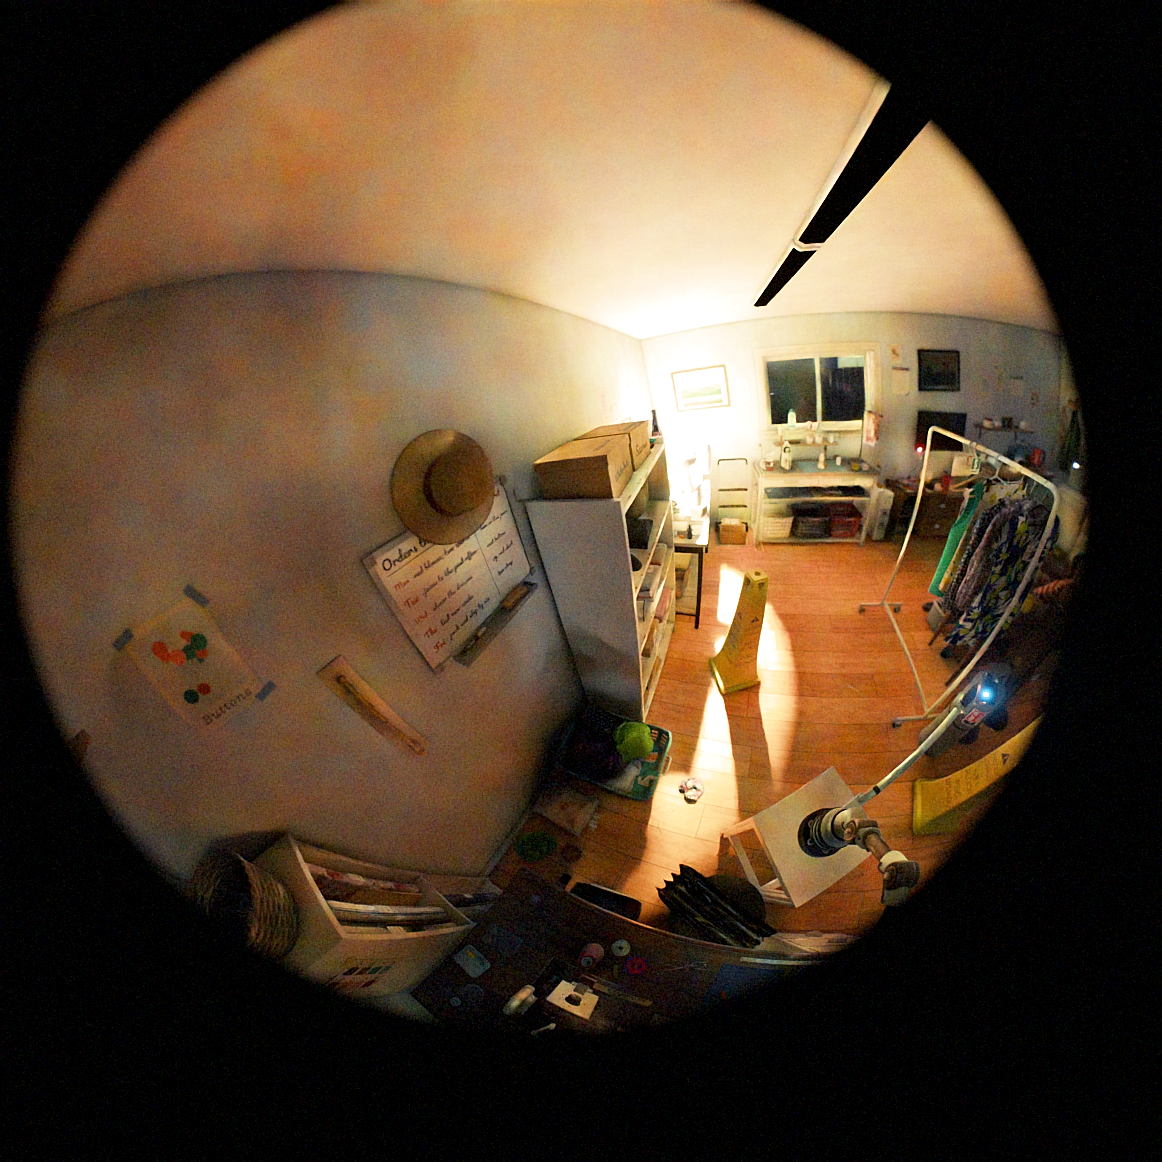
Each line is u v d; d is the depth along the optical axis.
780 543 2.507
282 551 0.405
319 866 0.211
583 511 0.880
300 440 0.436
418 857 0.463
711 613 2.053
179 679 0.188
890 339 1.310
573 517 0.912
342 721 0.444
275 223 0.215
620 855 0.700
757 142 0.197
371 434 0.572
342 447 0.515
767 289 1.068
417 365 0.665
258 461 0.367
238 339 0.300
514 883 0.378
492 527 0.902
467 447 0.805
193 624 0.238
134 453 0.164
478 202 0.393
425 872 0.454
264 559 0.373
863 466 1.711
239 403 0.325
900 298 0.826
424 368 0.684
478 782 0.758
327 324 0.450
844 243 0.473
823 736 0.831
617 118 0.204
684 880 0.381
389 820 0.447
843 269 0.691
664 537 1.724
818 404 2.090
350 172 0.203
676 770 1.054
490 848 0.733
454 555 0.769
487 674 0.860
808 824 0.314
